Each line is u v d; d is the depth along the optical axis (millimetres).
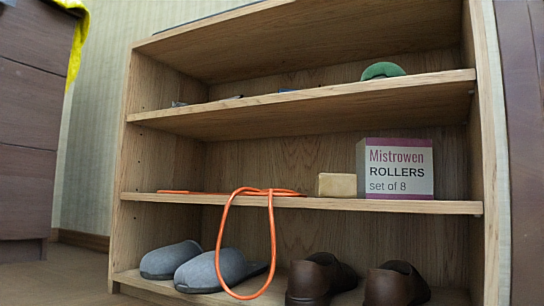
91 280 753
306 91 513
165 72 819
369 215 712
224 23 615
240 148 894
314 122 668
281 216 810
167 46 716
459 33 611
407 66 712
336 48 706
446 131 660
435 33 619
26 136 865
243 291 580
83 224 1220
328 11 565
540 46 634
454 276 619
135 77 736
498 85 639
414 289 478
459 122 626
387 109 557
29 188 868
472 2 407
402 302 424
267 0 599
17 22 835
